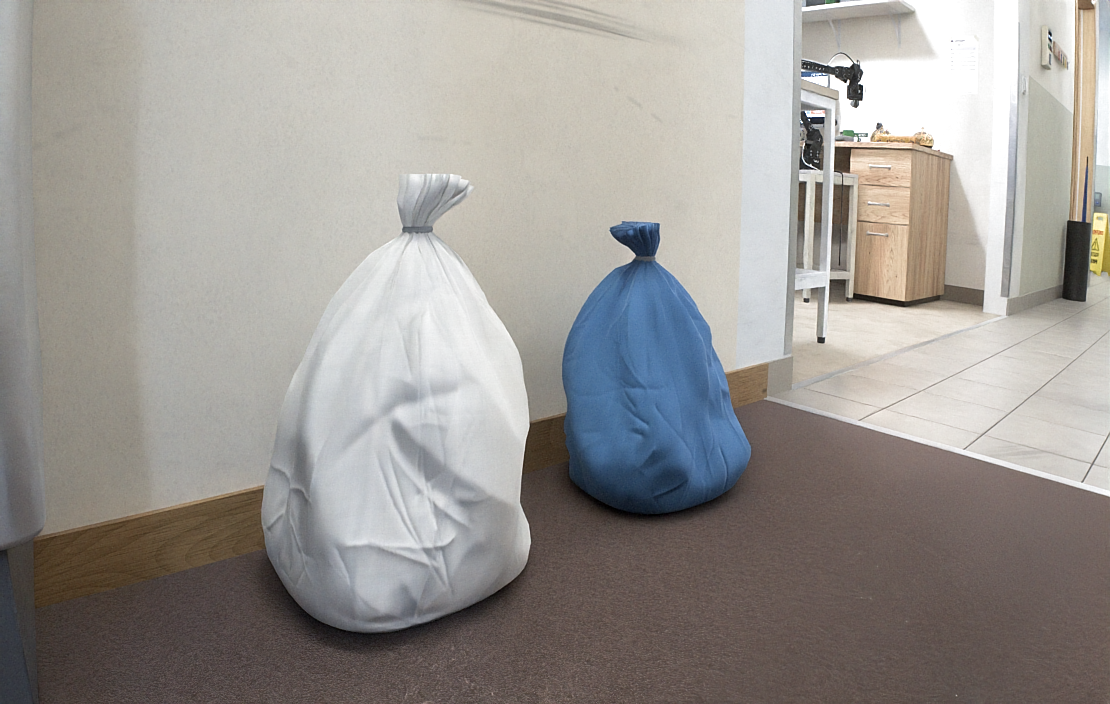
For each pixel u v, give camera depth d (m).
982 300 4.193
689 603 1.005
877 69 4.599
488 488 0.917
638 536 1.208
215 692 0.766
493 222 1.360
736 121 1.826
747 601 1.007
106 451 0.937
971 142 4.146
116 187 0.906
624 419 1.251
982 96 4.052
